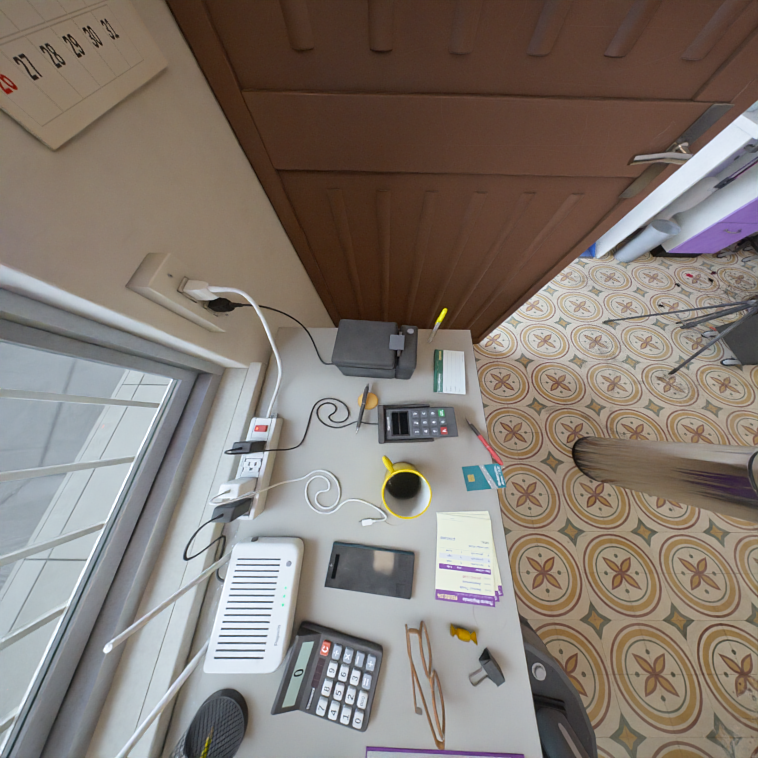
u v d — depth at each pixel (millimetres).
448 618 311
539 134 385
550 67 319
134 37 233
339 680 279
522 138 390
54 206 185
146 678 269
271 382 457
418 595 321
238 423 399
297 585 313
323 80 333
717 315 1116
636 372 1318
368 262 707
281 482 359
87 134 204
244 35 296
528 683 287
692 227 1521
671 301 1557
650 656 822
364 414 432
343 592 321
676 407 1230
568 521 998
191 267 314
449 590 321
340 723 264
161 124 269
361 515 362
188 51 303
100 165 214
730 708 772
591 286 1607
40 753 229
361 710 269
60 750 232
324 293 861
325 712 268
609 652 825
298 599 318
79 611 257
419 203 517
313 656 286
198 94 320
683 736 744
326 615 311
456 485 382
